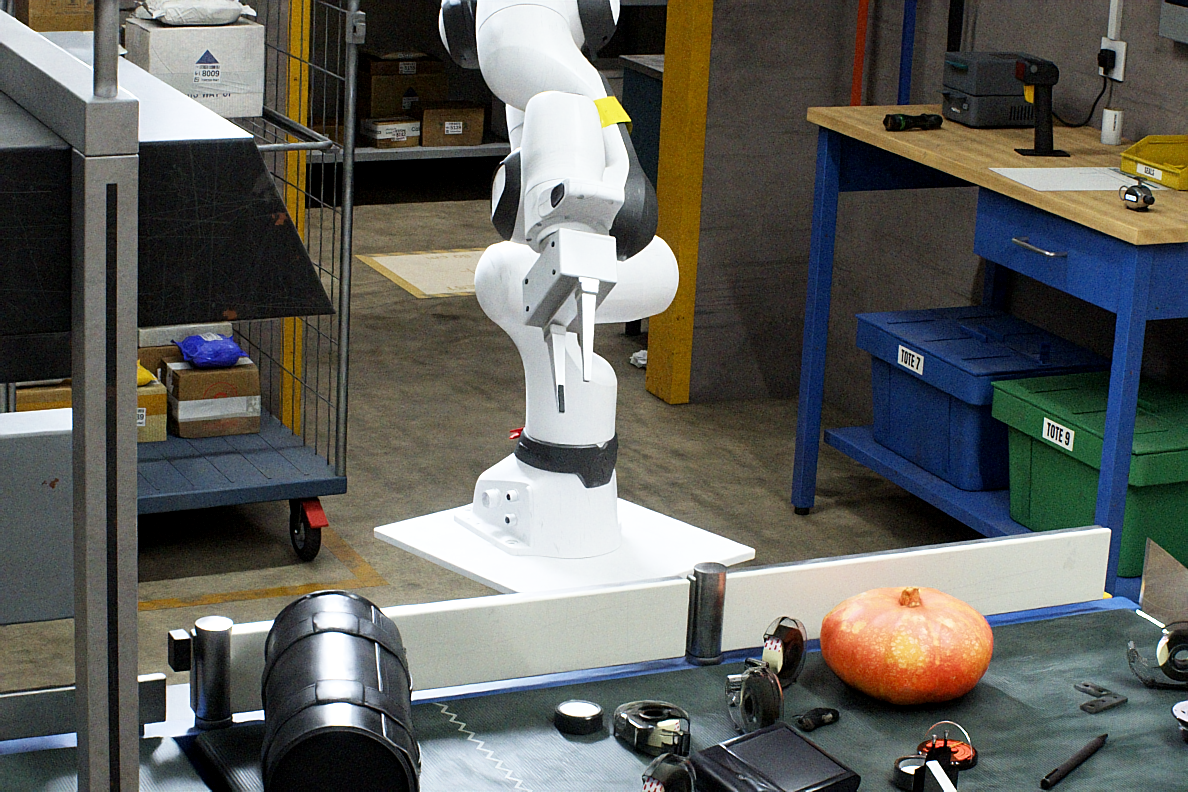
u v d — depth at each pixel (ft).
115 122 5.897
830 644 8.979
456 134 28.875
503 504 10.552
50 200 6.033
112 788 6.361
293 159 19.645
